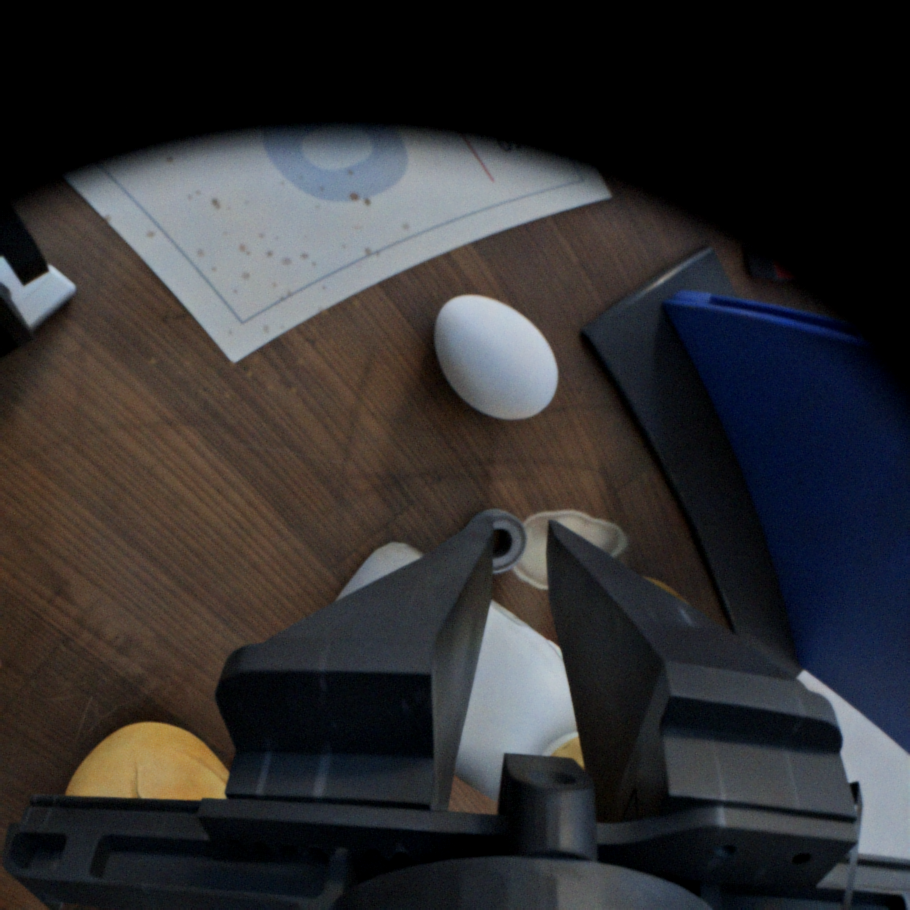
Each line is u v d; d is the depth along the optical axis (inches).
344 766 3.71
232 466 8.55
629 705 3.59
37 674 9.71
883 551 8.28
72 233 5.05
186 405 7.63
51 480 7.70
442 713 3.87
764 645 14.69
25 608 8.89
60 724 10.48
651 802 3.19
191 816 4.11
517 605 11.99
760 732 2.90
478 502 10.21
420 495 9.83
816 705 2.72
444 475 9.68
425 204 5.97
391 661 3.12
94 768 10.04
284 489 9.08
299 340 7.38
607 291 7.56
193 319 6.68
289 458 8.74
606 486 10.60
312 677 3.20
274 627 10.73
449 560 4.15
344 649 3.20
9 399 6.57
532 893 2.59
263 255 6.19
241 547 9.54
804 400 6.90
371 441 8.91
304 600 10.57
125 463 7.95
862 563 9.25
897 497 6.74
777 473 9.51
